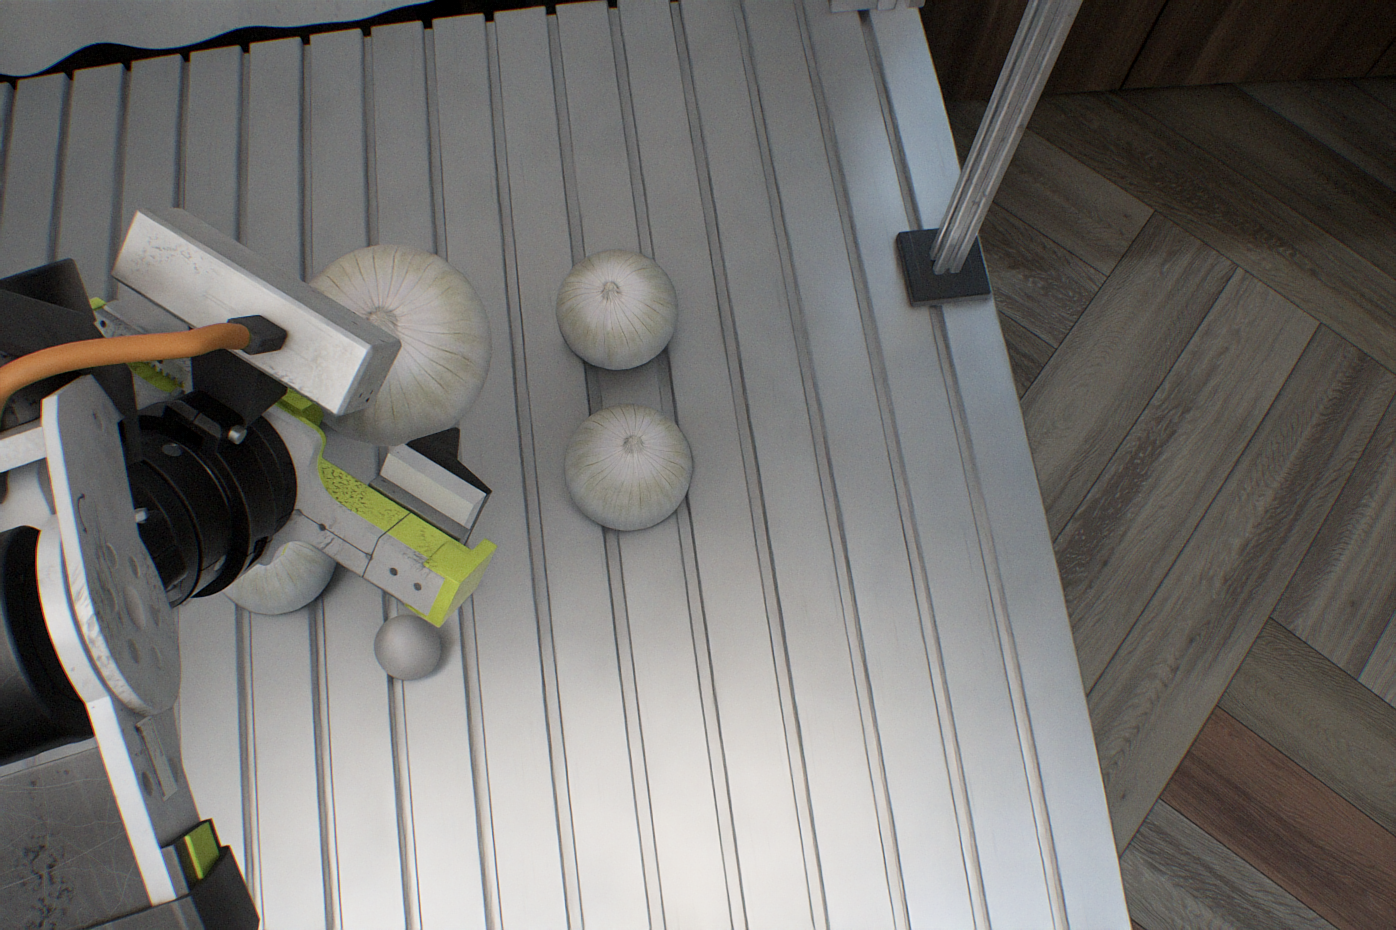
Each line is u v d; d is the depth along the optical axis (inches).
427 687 31.72
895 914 30.27
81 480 11.10
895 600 32.50
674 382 34.57
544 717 31.47
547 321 35.20
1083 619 63.11
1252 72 69.52
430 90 38.45
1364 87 74.68
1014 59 26.37
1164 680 62.01
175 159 37.17
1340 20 65.06
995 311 35.34
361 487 17.17
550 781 30.93
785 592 32.58
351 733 31.31
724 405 34.35
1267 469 65.88
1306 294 69.53
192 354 12.46
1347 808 59.67
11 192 36.77
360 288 18.99
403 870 30.23
